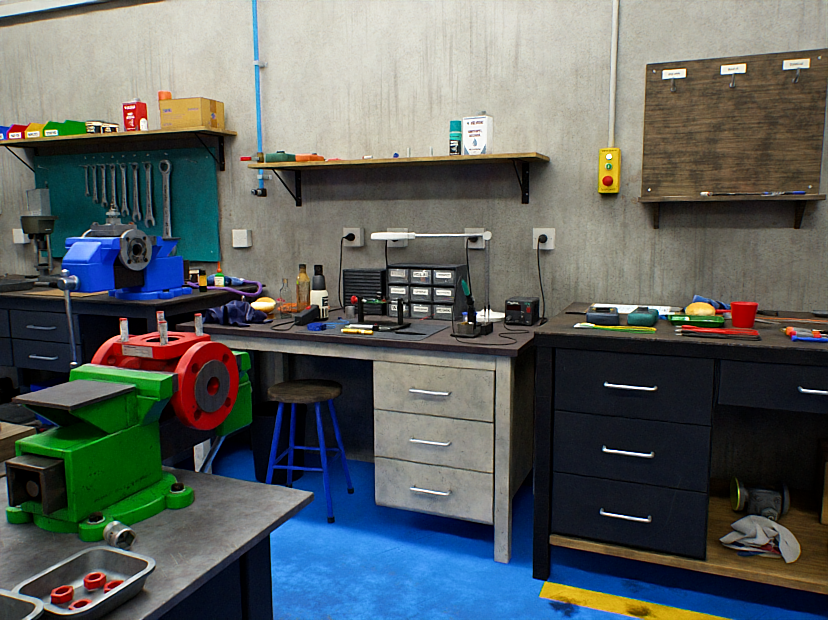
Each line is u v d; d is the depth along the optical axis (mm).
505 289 2887
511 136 2791
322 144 3135
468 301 2412
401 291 2810
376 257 3104
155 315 2723
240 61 3247
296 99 3156
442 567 2292
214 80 3318
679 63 2498
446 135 2898
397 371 2381
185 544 719
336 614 2028
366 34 2979
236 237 3336
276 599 2109
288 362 3369
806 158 2382
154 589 633
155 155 3470
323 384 2771
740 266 2525
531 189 2788
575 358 2069
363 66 3004
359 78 3019
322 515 2693
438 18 2844
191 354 843
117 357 908
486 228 2884
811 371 1826
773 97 2396
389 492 2459
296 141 3186
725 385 1914
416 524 2609
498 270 2888
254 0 3113
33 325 3011
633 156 2619
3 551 707
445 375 2312
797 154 2391
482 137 2682
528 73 2731
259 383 3404
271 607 846
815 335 1924
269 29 3163
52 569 622
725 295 2558
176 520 775
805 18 2344
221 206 3401
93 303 2853
